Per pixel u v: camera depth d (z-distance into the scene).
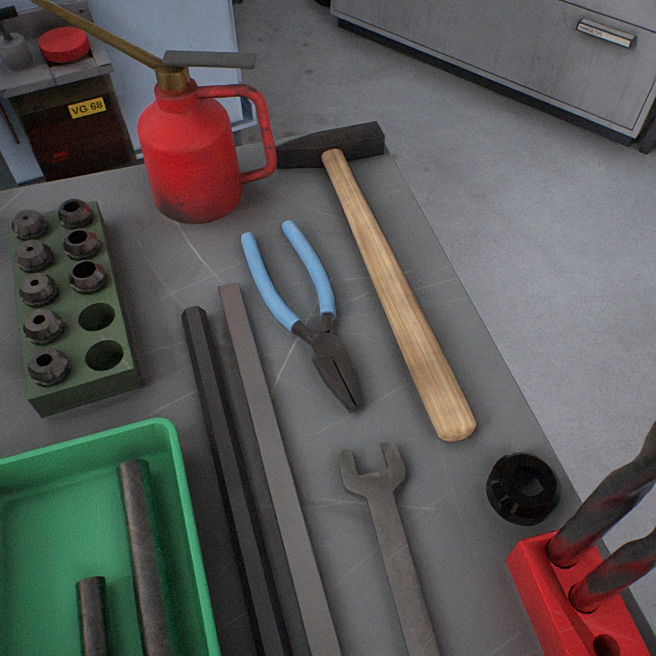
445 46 2.260
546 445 0.413
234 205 0.539
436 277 0.498
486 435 0.417
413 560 0.370
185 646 0.341
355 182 0.538
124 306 0.477
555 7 1.929
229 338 0.463
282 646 0.330
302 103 2.249
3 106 1.006
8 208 0.544
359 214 0.513
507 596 0.358
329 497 0.392
